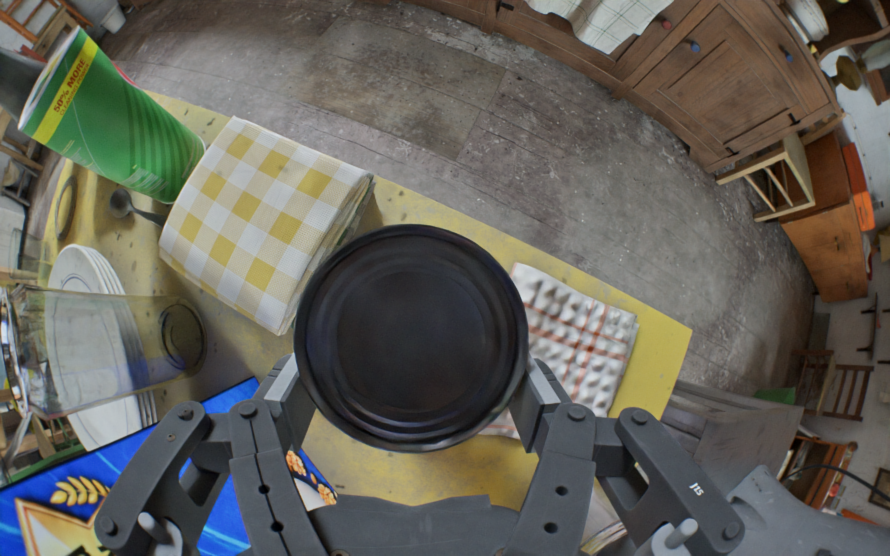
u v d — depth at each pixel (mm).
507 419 188
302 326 91
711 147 924
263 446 55
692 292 981
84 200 182
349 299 92
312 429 185
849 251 486
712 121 814
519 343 96
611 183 1000
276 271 147
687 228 1013
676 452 52
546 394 83
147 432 75
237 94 928
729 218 1051
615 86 964
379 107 961
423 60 1000
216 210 148
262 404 68
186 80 919
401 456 188
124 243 185
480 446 193
